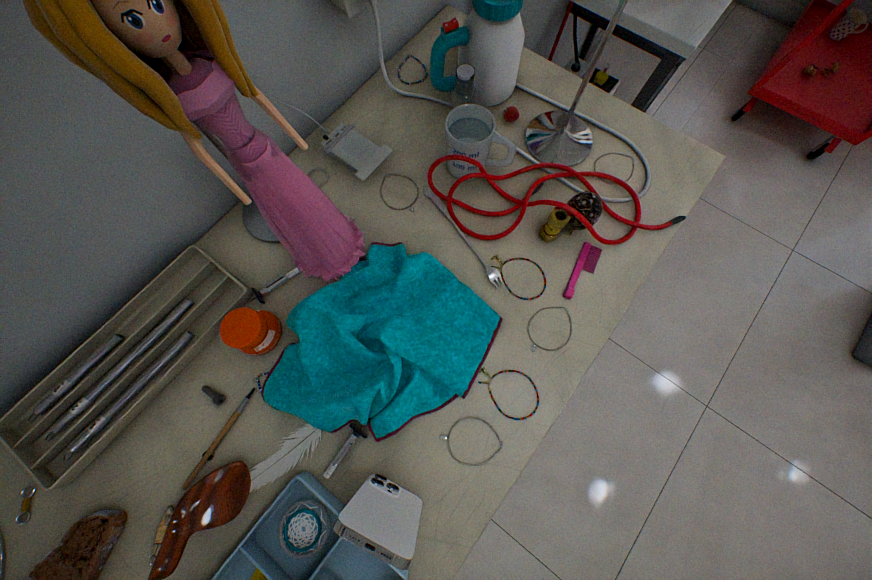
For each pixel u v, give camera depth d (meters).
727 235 1.411
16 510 0.393
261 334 0.403
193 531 0.358
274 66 0.425
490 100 0.534
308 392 0.422
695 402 1.229
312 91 0.494
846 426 1.207
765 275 1.362
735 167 1.502
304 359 0.406
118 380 0.430
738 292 1.343
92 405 0.421
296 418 0.419
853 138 1.349
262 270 0.473
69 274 0.382
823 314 1.318
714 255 1.387
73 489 0.399
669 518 1.128
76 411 0.410
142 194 0.391
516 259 0.475
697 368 1.262
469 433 0.414
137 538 0.385
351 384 0.421
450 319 0.448
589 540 1.111
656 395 1.236
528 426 0.416
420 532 0.385
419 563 0.376
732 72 1.647
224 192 0.477
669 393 1.238
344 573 0.372
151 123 0.356
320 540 0.380
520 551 1.103
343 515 0.273
